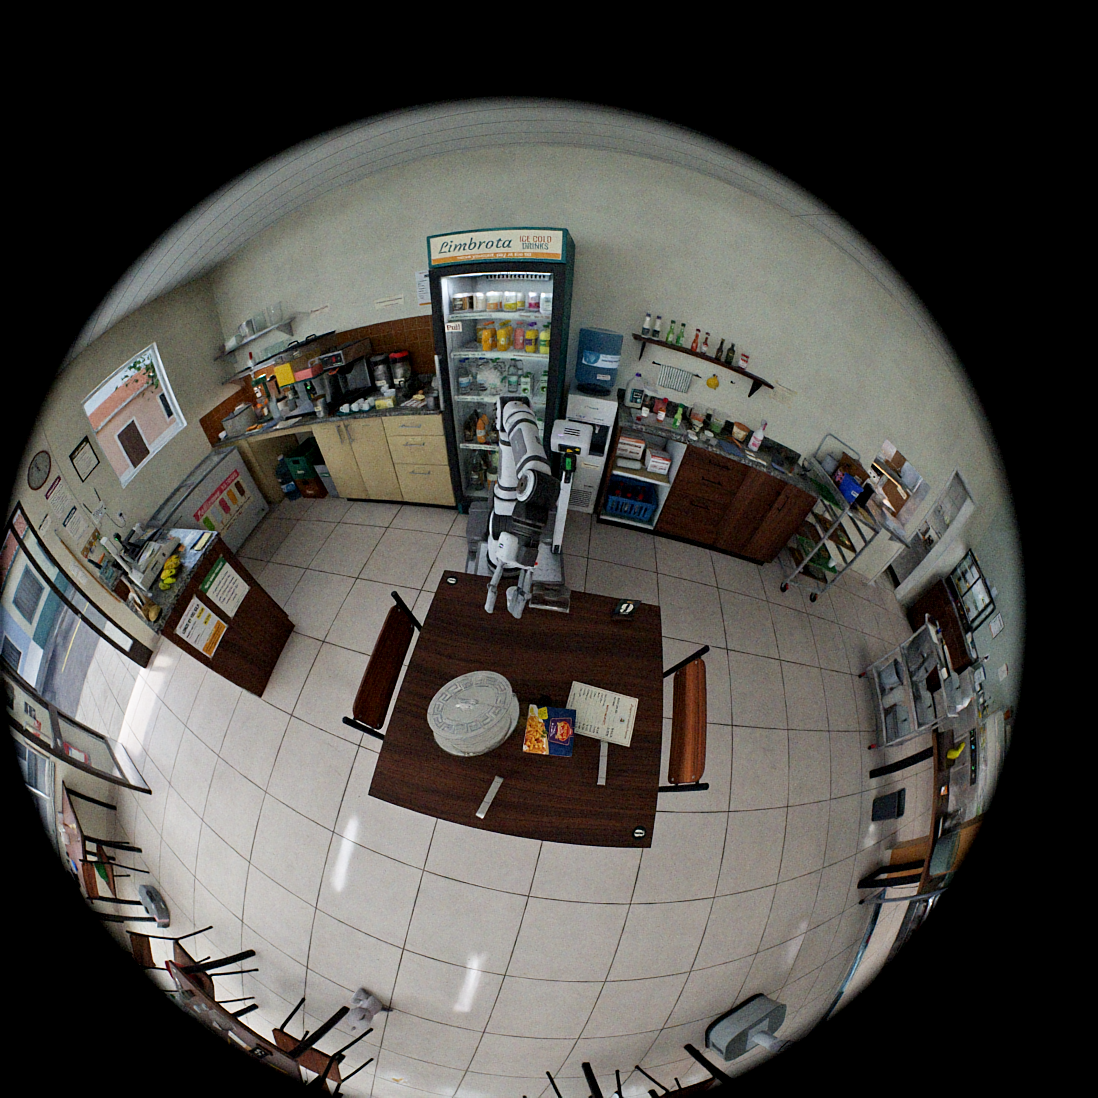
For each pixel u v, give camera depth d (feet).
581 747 2.670
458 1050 1.423
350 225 2.478
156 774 3.646
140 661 4.904
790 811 3.829
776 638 5.962
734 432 5.318
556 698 2.923
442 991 2.424
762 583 6.853
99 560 2.908
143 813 2.880
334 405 5.971
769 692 5.266
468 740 2.329
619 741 2.682
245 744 4.591
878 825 2.772
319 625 6.118
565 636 3.275
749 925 2.641
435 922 3.265
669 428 5.135
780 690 5.267
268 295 3.693
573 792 2.453
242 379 6.038
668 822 4.136
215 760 4.276
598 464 6.550
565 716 2.677
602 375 4.868
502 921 3.332
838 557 7.020
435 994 2.366
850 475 3.937
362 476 7.183
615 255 3.128
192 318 2.722
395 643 3.249
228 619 4.170
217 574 3.776
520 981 2.629
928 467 2.441
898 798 2.491
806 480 4.834
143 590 2.978
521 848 4.040
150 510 4.640
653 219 2.086
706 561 7.173
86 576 2.591
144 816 2.847
